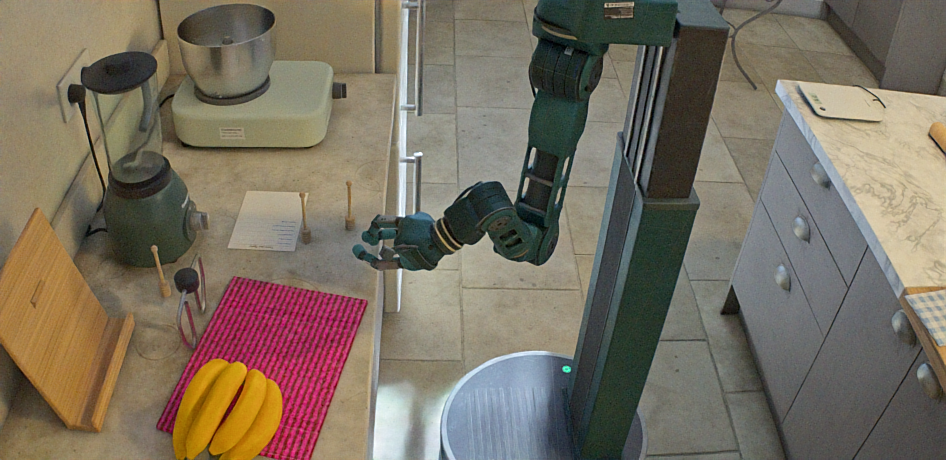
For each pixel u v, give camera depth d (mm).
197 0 1888
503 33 4318
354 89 1956
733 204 3208
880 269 1651
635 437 1978
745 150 3540
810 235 2026
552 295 2739
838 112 1998
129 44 1724
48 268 1134
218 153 1716
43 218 1144
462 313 2655
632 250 1490
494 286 2760
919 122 2040
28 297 1066
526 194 1488
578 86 1327
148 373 1220
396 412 2312
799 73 4225
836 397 1818
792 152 2150
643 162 1436
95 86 1197
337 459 1126
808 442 1947
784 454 2224
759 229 2382
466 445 1940
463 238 1271
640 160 1439
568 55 1312
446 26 4348
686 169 1391
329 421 1180
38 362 1057
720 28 1221
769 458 2213
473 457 1910
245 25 1786
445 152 3381
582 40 1228
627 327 1612
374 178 1671
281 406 1152
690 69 1266
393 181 2254
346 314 1355
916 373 1467
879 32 4110
